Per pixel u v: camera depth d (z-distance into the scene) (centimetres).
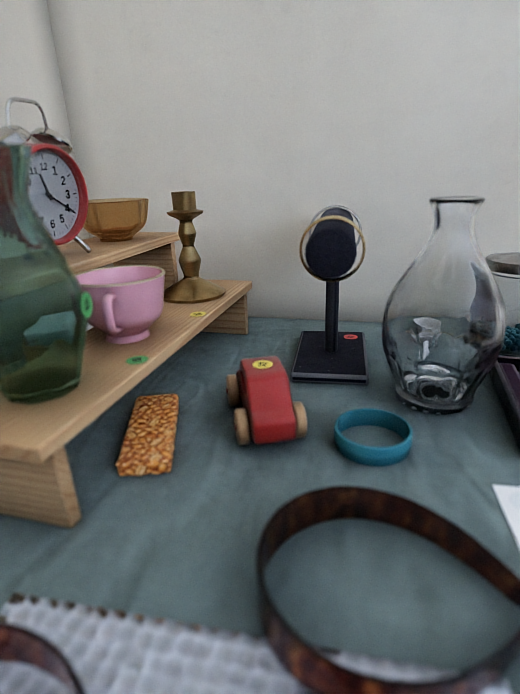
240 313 65.5
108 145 71.3
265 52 61.2
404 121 60.4
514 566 27.0
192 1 61.0
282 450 39.0
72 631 24.1
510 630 23.4
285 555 28.4
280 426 37.4
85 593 26.3
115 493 34.5
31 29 62.9
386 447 35.8
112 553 29.0
